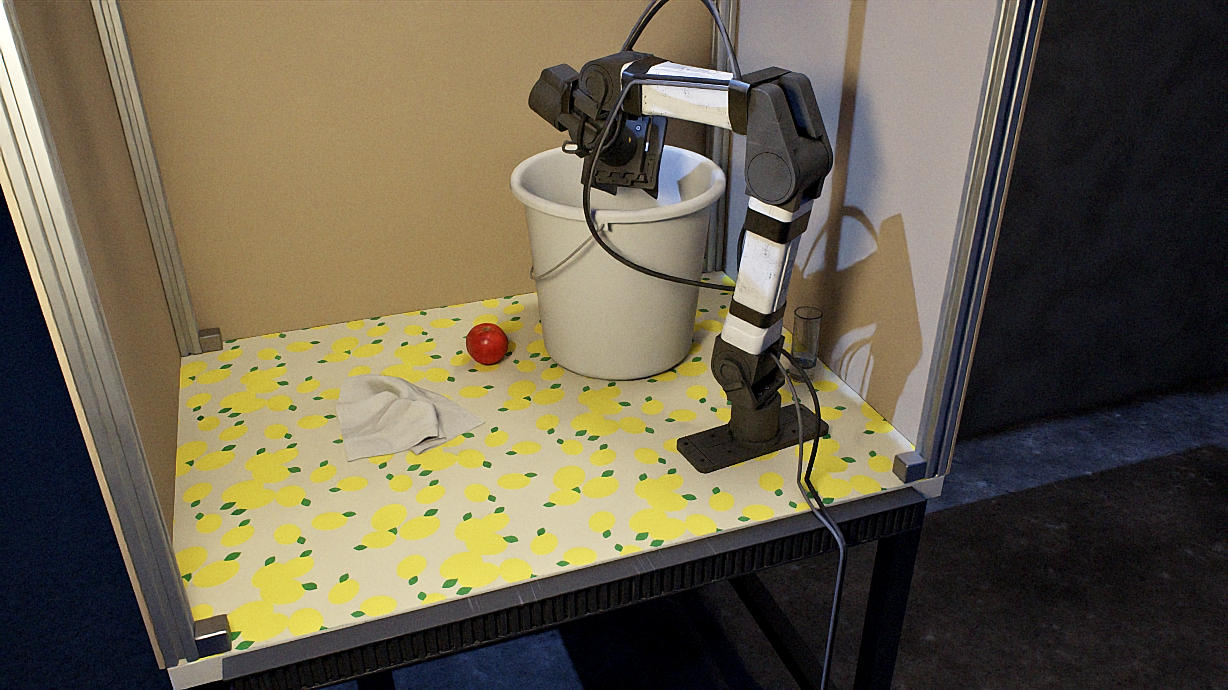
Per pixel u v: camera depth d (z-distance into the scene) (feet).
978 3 3.326
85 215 3.097
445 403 4.425
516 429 4.249
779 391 4.522
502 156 4.996
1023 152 7.164
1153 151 7.610
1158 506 7.579
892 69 3.837
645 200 4.917
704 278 5.588
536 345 4.903
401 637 3.242
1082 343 8.380
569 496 3.841
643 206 4.934
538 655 6.261
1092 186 7.561
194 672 3.125
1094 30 6.868
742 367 3.913
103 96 3.877
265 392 4.515
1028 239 7.590
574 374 4.656
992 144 3.251
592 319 4.387
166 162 4.451
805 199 3.598
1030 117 7.034
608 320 4.372
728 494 3.852
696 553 3.565
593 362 4.522
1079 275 7.975
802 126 3.516
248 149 4.549
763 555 3.675
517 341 4.939
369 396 4.469
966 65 3.434
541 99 4.025
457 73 4.720
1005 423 8.525
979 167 3.317
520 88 4.863
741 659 6.231
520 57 4.790
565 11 4.762
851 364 4.505
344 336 4.986
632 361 4.504
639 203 4.934
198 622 3.133
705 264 5.628
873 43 3.925
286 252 4.839
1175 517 7.463
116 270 3.468
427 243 5.075
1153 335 8.657
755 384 4.084
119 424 2.653
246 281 4.837
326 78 4.522
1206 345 8.986
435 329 5.051
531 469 3.996
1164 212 7.972
